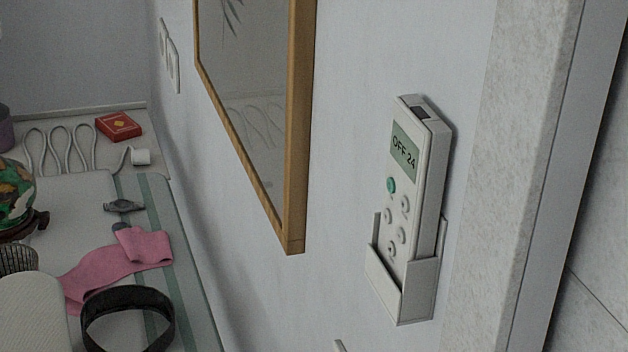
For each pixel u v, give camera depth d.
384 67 0.621
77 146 1.735
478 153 0.478
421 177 0.529
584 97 0.412
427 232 0.555
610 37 0.398
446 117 0.533
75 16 1.916
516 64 0.427
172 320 1.203
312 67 0.782
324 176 0.797
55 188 1.549
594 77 0.407
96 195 1.541
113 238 1.431
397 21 0.587
